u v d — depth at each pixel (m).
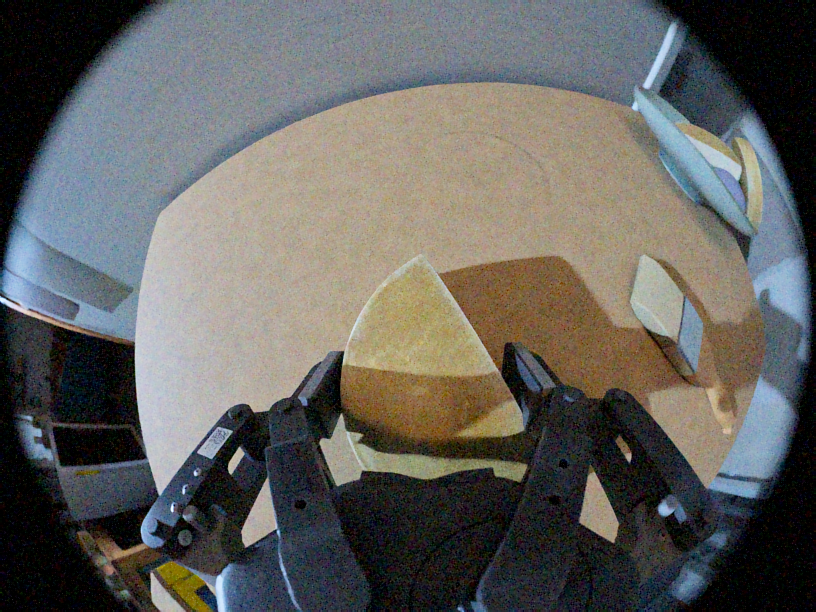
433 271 0.098
